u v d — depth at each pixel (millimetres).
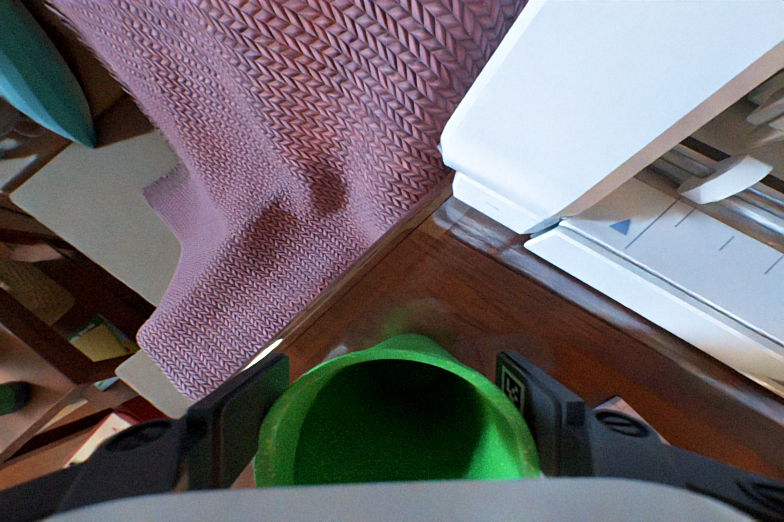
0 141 604
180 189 548
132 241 545
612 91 87
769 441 157
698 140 133
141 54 255
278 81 195
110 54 315
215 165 349
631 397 165
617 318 172
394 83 169
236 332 322
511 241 184
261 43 174
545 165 106
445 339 178
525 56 92
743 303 121
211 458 58
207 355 317
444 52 150
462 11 137
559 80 92
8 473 942
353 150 242
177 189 548
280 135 237
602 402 166
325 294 191
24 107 496
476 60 159
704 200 117
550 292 178
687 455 52
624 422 57
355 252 325
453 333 178
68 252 1053
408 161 207
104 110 607
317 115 219
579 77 89
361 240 329
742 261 124
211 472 59
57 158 587
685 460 51
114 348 842
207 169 353
